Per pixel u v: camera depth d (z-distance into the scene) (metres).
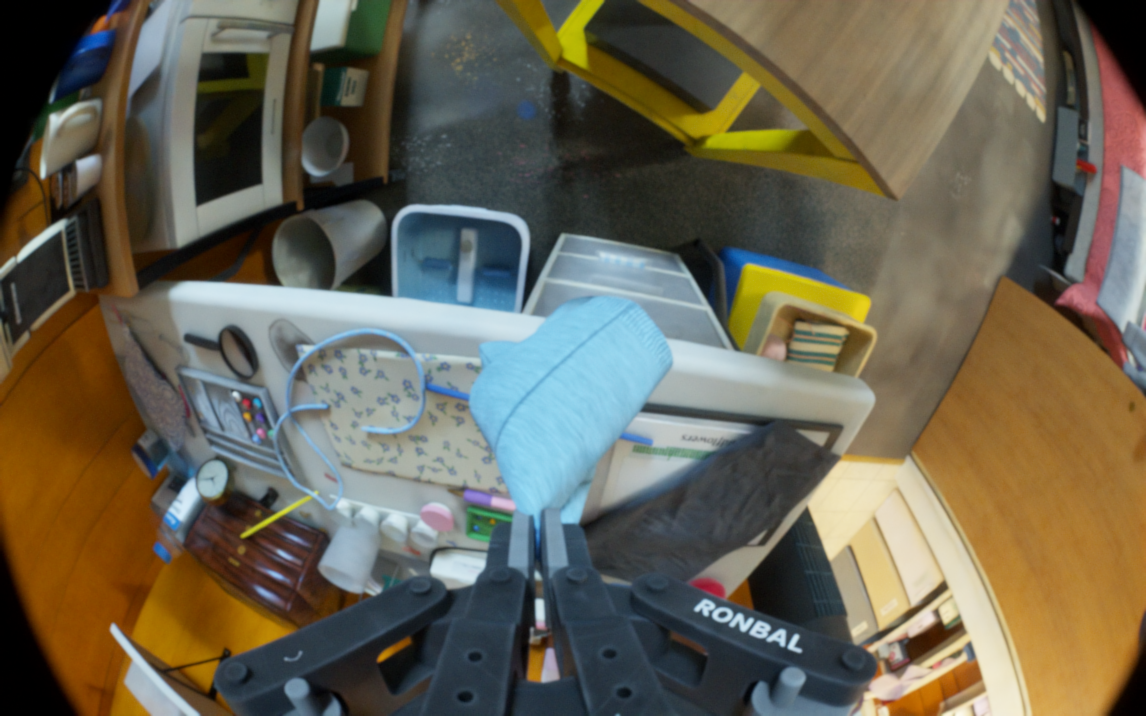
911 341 1.052
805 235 0.904
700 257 0.966
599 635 0.059
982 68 0.450
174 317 0.273
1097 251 0.377
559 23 0.640
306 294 0.288
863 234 0.879
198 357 0.306
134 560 0.319
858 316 0.771
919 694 0.981
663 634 0.076
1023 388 0.738
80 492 0.192
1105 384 0.347
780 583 0.557
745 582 0.777
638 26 0.477
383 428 0.343
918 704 0.947
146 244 0.254
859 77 0.152
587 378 0.159
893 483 1.468
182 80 0.153
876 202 0.820
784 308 0.770
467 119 0.778
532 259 0.988
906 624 1.112
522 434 0.133
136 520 0.355
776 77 0.173
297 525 0.455
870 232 0.872
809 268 0.927
